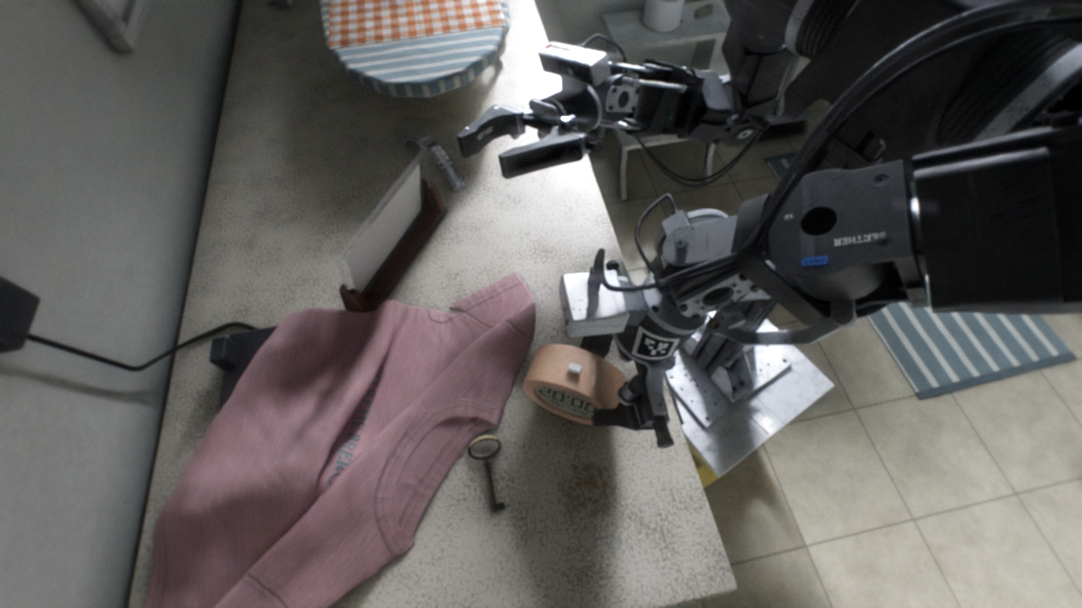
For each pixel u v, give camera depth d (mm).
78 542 442
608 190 1901
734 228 302
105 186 553
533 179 727
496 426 540
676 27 1582
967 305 241
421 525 494
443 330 598
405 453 510
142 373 555
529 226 683
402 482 497
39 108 487
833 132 227
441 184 724
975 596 1216
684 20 1605
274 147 769
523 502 503
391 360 580
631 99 608
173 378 577
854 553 1268
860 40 417
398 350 586
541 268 646
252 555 466
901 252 239
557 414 546
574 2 1603
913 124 415
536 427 542
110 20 584
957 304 242
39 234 461
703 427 965
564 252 660
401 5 762
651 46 1559
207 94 808
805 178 284
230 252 668
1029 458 1379
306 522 457
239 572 461
